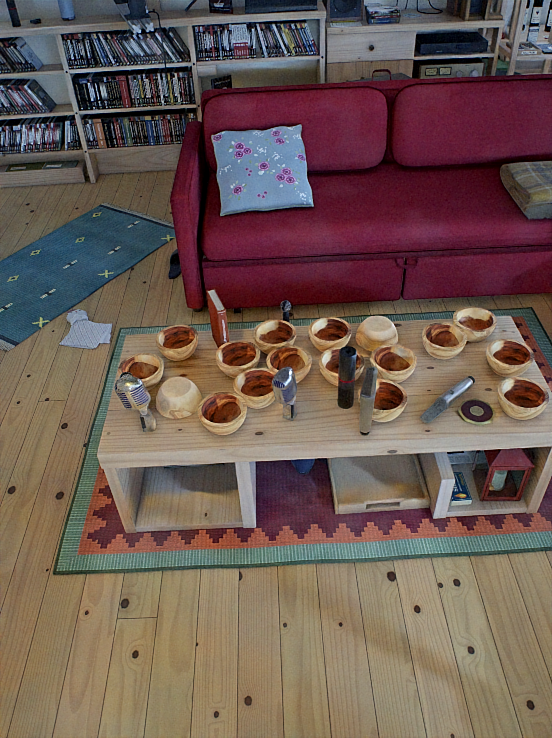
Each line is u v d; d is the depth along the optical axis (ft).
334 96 9.128
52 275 10.468
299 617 5.742
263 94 9.175
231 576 6.093
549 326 8.874
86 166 13.496
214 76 12.426
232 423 5.581
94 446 7.456
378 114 9.210
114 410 6.076
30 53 11.809
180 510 6.576
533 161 9.781
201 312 9.496
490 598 5.796
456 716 5.029
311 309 9.432
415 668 5.341
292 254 8.723
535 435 5.623
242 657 5.481
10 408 8.055
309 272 8.928
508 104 9.143
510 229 8.537
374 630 5.616
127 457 5.667
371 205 8.961
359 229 8.539
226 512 6.532
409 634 5.572
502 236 8.585
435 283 9.104
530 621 5.607
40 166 13.214
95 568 6.197
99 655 5.544
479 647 5.452
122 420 5.959
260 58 11.751
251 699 5.206
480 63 12.807
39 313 9.630
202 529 6.499
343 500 6.661
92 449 7.421
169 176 13.383
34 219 12.129
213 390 6.227
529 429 5.645
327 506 6.653
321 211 8.880
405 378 6.097
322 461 7.130
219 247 8.589
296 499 6.740
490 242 8.660
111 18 11.483
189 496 6.711
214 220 8.824
